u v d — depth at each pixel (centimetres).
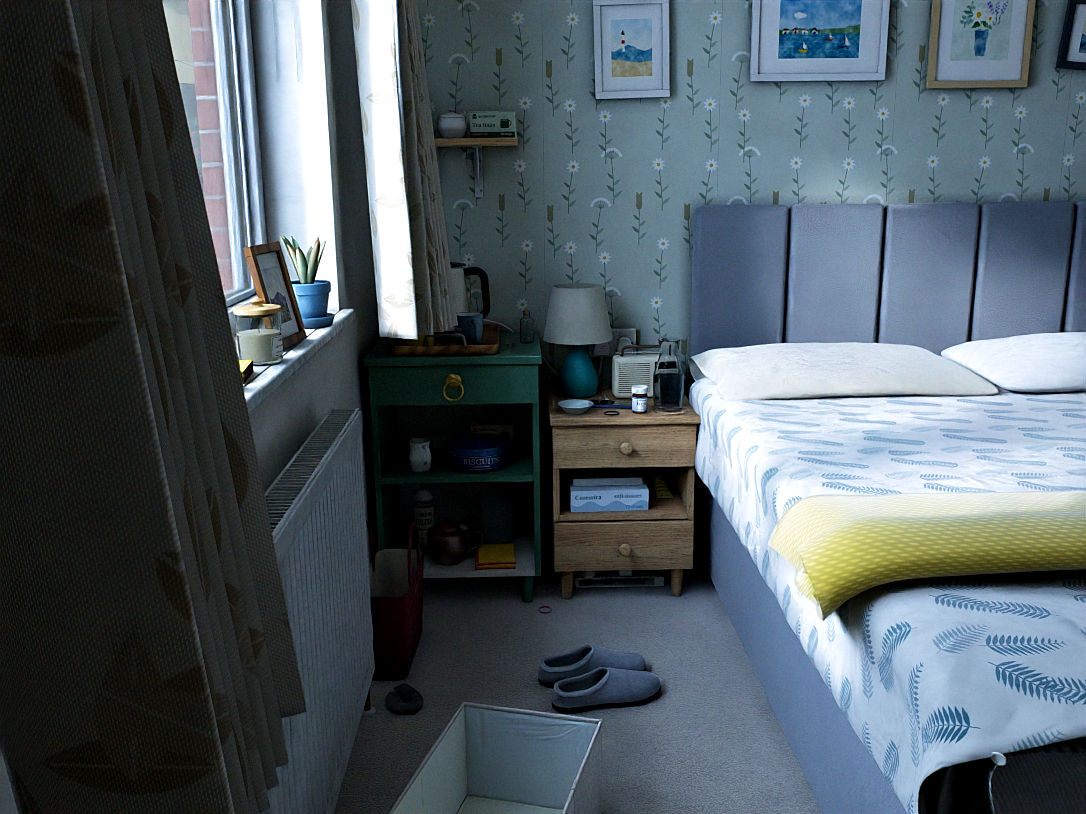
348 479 199.4
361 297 282.4
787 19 295.8
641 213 310.1
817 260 306.4
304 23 231.1
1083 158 309.7
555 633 275.8
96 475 50.3
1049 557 140.6
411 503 327.2
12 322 48.8
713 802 201.6
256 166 233.4
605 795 204.2
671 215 310.4
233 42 225.3
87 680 53.0
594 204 309.1
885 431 229.0
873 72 300.0
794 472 197.8
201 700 52.7
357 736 226.5
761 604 236.3
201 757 53.5
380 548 288.6
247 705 62.7
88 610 52.1
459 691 245.6
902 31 299.6
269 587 73.2
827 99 303.6
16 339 49.0
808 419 241.0
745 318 310.0
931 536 143.7
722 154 306.6
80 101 46.1
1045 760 125.5
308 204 240.6
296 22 231.0
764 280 307.4
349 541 199.0
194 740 53.3
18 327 48.8
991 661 122.8
